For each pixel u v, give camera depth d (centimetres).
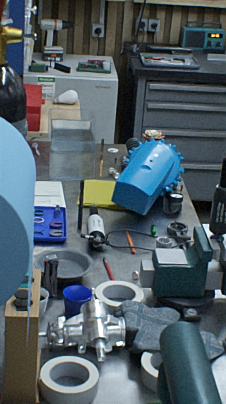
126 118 446.2
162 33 432.4
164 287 170.1
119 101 448.1
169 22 431.9
